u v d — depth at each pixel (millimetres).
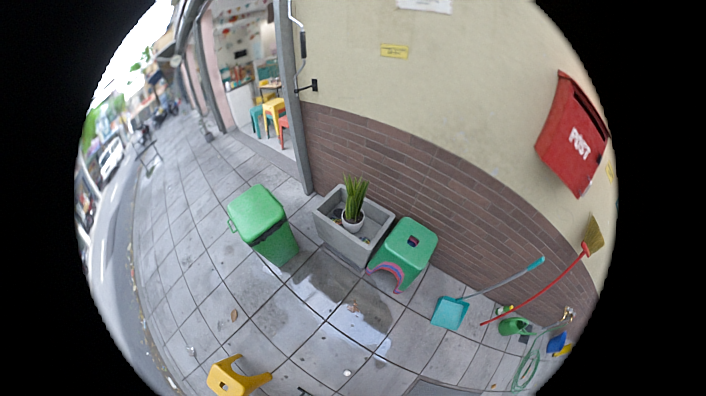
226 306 927
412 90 562
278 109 1934
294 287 1095
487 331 742
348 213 1044
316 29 563
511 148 416
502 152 455
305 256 1256
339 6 417
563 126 148
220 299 953
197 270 1070
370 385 628
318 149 1217
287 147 2190
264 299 1015
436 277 1123
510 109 340
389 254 826
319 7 451
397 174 904
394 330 895
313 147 1240
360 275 1166
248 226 807
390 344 830
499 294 829
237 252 1237
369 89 676
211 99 2009
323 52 653
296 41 669
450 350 726
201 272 1067
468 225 768
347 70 665
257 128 2254
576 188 166
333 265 1216
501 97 341
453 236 887
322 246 1314
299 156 1276
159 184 1815
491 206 612
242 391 344
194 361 498
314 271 1182
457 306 945
